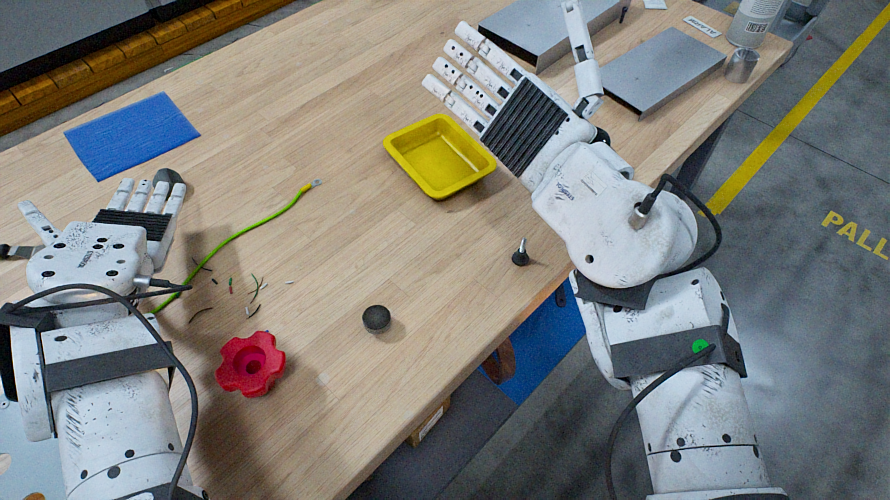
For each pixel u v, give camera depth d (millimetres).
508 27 994
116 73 2325
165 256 617
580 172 428
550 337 1423
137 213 627
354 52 1014
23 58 2065
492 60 524
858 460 1442
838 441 1471
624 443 1461
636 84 930
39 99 2168
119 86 2339
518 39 971
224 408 610
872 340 1653
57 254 469
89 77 2256
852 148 2156
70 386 391
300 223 769
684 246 438
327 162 842
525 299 699
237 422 601
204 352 650
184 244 745
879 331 1672
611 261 415
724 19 1093
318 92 943
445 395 650
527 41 968
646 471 1419
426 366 642
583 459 1435
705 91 956
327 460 578
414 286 709
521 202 797
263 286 703
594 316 443
